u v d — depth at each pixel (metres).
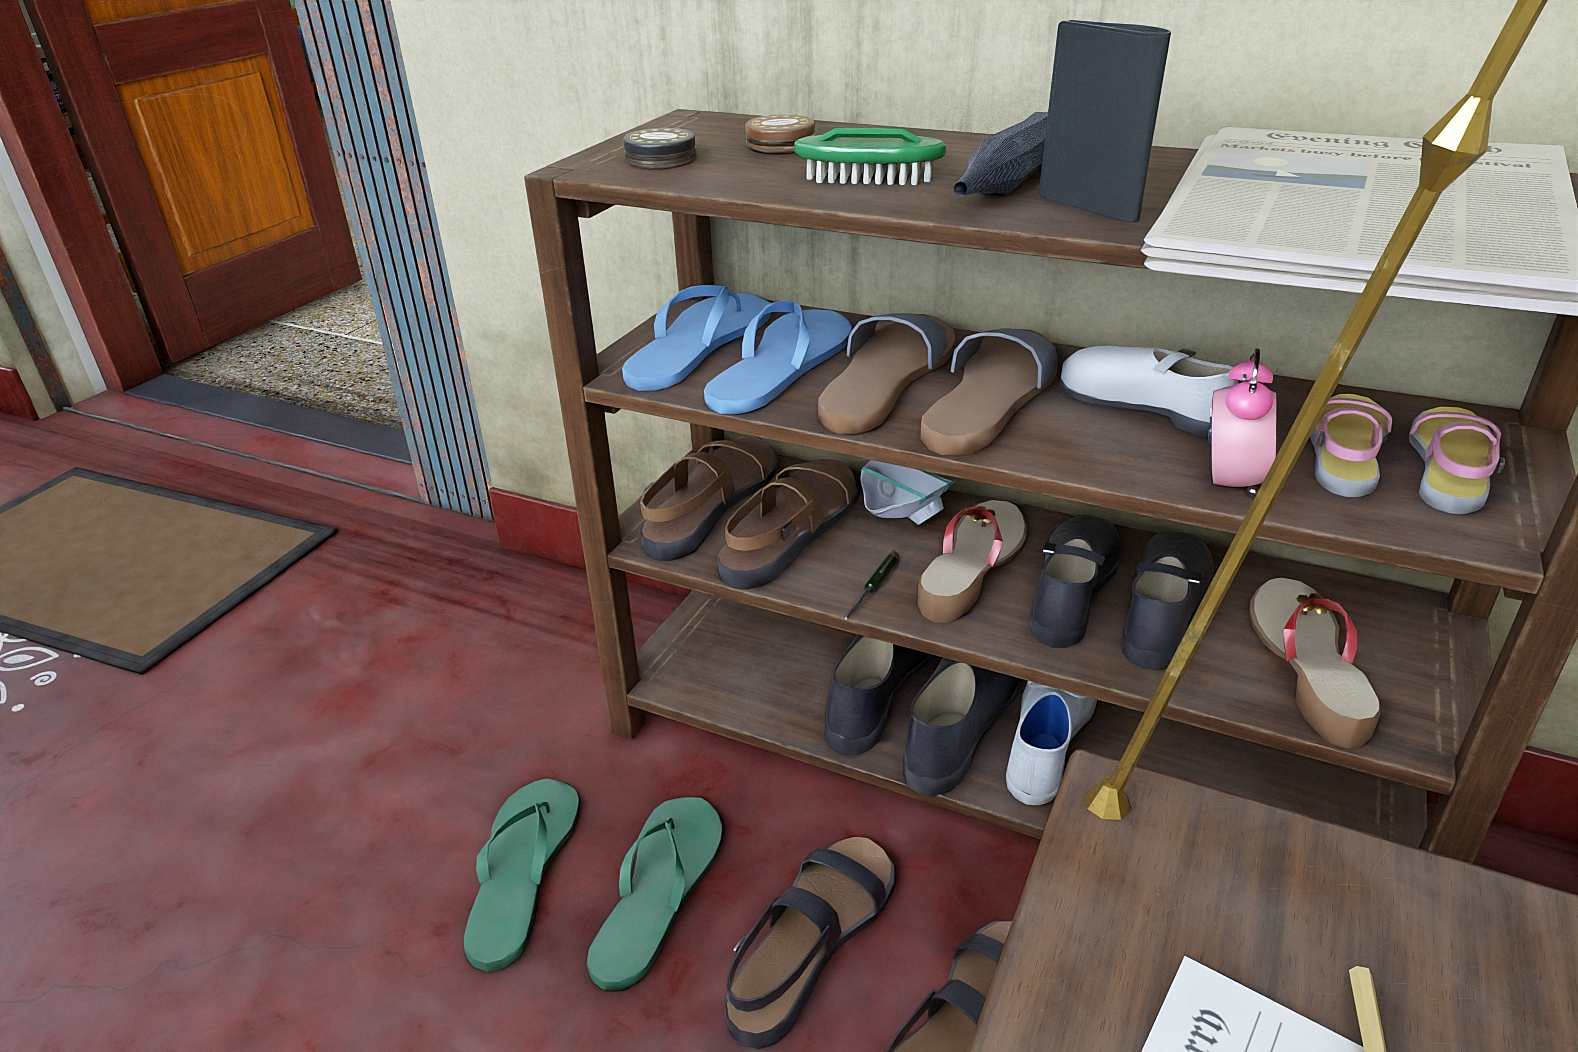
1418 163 0.924
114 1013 1.153
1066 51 0.887
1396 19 0.970
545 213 1.080
